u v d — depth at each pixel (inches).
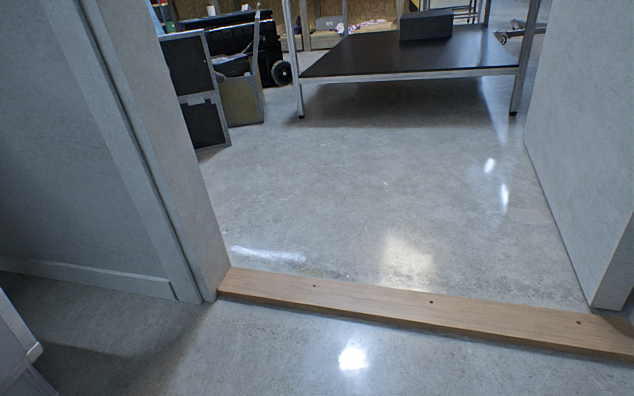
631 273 24.78
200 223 30.19
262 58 96.04
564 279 30.54
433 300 29.73
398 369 25.40
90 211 30.57
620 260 24.52
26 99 25.32
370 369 25.65
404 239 37.51
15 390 22.87
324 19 144.64
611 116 26.36
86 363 28.91
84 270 35.61
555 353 25.06
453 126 61.73
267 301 31.85
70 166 28.02
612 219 24.95
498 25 145.65
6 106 26.32
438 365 25.31
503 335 25.83
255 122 75.38
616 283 25.56
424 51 75.48
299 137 65.74
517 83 59.58
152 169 25.56
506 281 31.09
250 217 44.60
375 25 136.32
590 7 32.00
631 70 24.10
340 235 39.36
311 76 68.82
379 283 32.63
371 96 82.34
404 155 54.37
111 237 31.84
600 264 26.13
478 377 24.25
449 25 85.64
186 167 28.68
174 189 26.75
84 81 22.31
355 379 25.14
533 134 47.54
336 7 152.23
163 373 27.32
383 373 25.28
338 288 32.11
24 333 20.43
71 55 21.50
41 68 23.34
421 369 25.20
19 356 20.45
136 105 22.78
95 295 35.69
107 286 36.07
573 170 32.74
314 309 30.53
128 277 33.91
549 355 24.99
